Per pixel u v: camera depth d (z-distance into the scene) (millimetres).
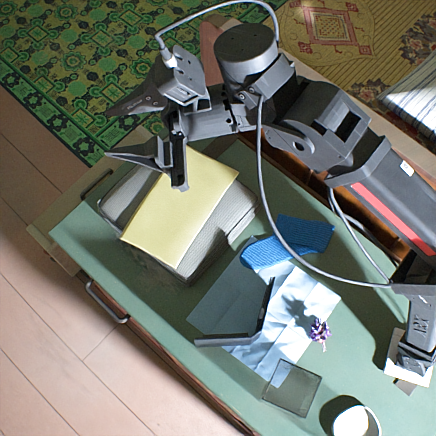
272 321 948
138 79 1793
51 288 1487
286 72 489
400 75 1088
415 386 894
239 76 486
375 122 925
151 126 1710
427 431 862
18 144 1691
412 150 901
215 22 1041
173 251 951
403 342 788
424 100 952
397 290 607
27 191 1618
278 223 1024
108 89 1776
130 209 990
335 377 906
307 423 873
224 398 892
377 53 1111
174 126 540
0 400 1351
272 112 515
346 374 907
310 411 881
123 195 1002
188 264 948
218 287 974
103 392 1366
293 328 942
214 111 539
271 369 912
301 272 987
